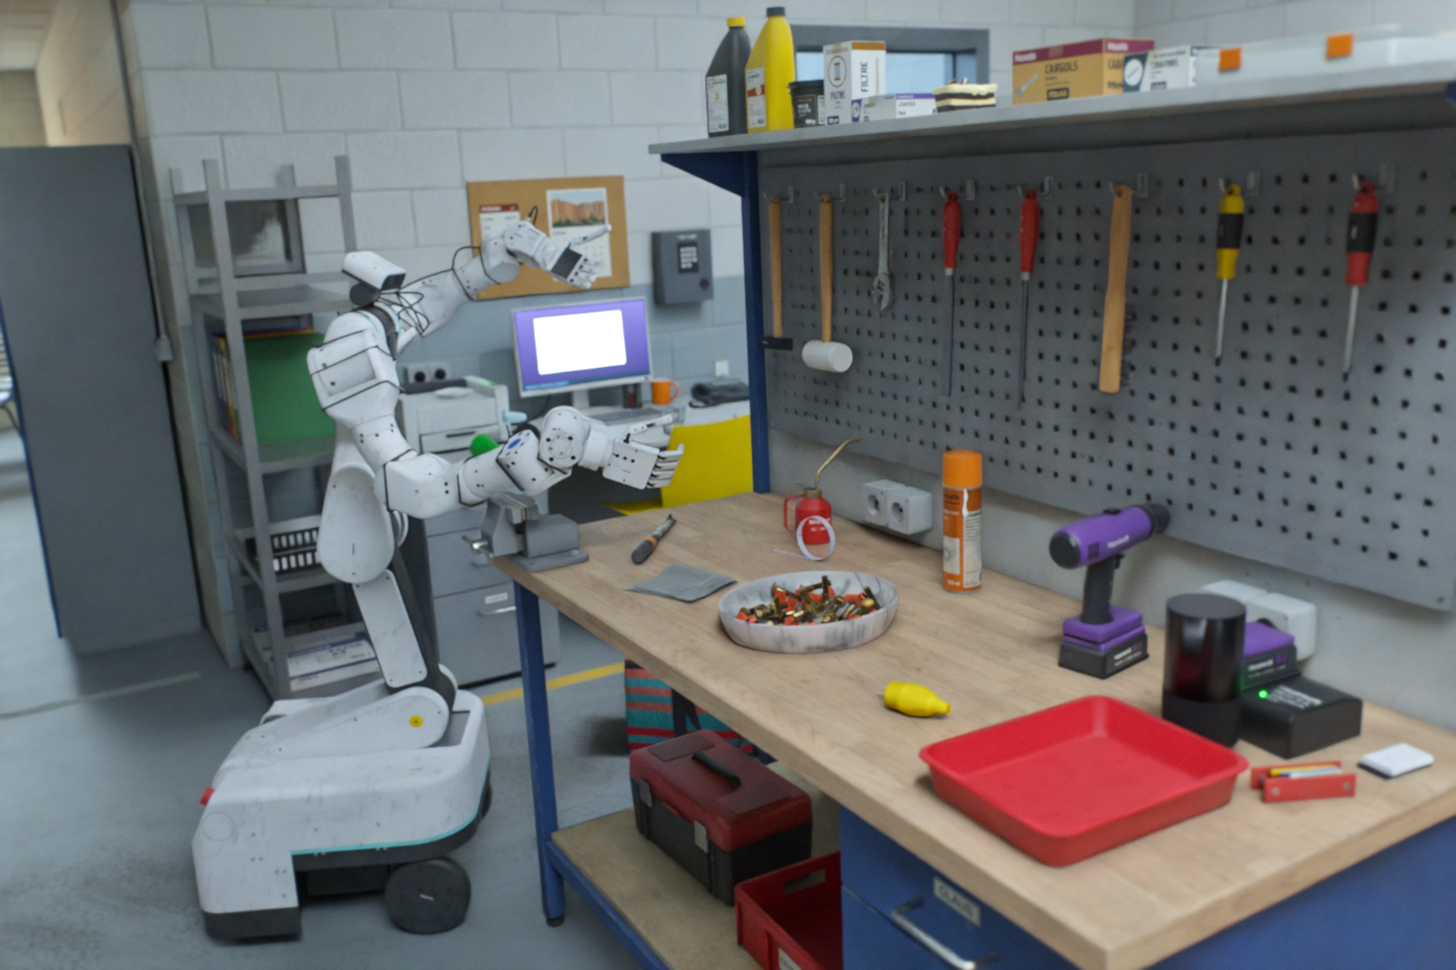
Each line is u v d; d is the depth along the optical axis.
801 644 1.859
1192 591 1.836
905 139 2.236
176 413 4.521
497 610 4.032
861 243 2.361
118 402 4.434
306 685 3.820
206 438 4.164
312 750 2.756
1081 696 1.677
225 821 2.607
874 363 2.385
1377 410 1.517
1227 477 1.723
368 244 4.317
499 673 4.077
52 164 4.199
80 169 4.243
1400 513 1.512
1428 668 1.537
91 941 2.761
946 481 2.075
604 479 4.618
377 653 2.758
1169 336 1.770
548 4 4.484
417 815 2.640
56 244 4.248
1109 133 1.834
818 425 2.587
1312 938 1.344
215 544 4.241
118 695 4.153
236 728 3.847
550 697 3.969
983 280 2.085
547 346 4.538
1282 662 1.552
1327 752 1.488
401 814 2.634
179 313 4.052
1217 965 1.262
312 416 3.855
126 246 4.357
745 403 4.797
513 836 3.125
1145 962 1.167
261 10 4.012
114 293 4.365
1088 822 1.258
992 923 1.335
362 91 4.215
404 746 2.771
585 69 4.600
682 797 2.457
